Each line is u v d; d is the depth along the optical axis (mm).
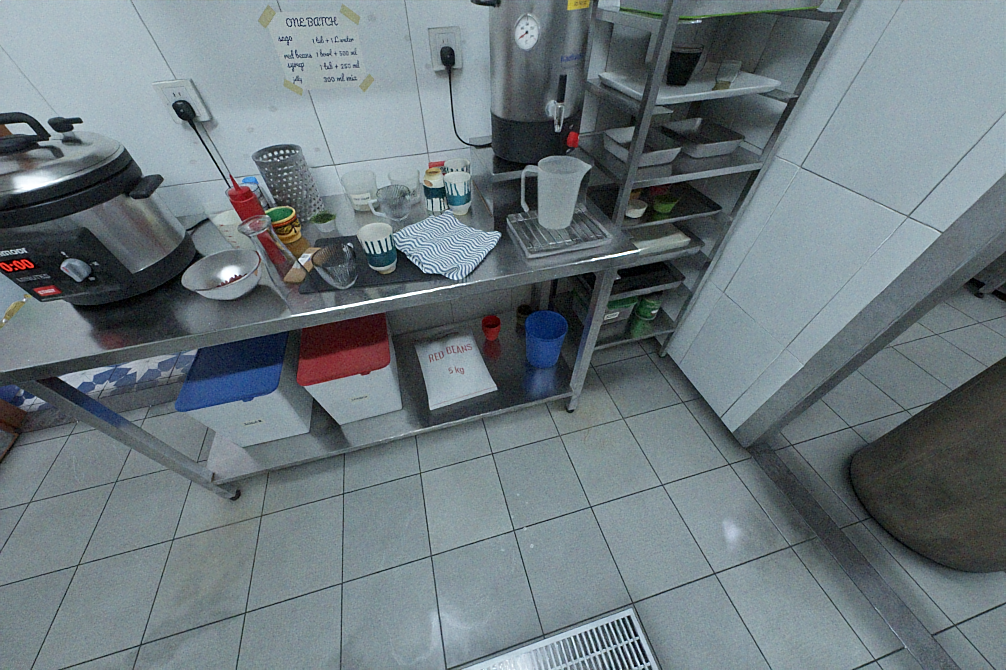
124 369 1756
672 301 1615
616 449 1404
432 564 1158
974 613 1035
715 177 1256
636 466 1356
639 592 1091
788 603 1062
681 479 1320
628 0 872
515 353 1530
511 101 830
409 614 1070
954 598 1059
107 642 1045
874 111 810
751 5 758
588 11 738
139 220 753
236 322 747
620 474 1337
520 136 875
